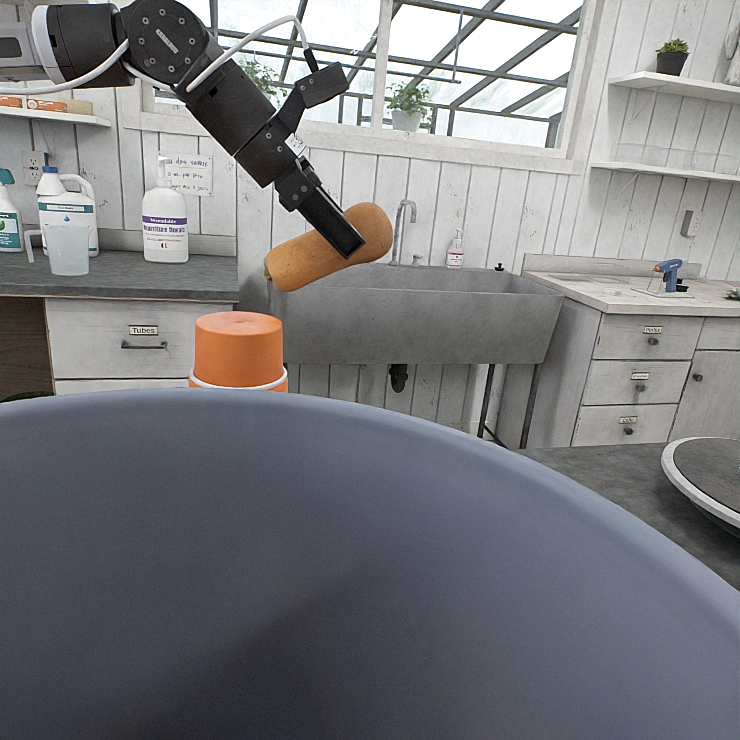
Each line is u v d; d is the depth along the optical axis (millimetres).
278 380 448
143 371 1668
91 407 221
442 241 2411
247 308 2303
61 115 1705
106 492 231
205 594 257
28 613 224
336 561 250
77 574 233
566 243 2565
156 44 415
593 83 2320
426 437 224
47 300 1532
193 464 240
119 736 259
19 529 215
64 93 1883
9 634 221
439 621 230
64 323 1564
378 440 232
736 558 610
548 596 193
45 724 238
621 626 169
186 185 2075
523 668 202
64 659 237
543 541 194
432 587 231
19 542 216
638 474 775
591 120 2375
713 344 2193
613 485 739
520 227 2482
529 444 2516
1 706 224
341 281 2253
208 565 254
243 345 418
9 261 1728
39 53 411
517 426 2620
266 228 2207
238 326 434
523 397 2566
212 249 2161
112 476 230
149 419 231
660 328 2097
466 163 2307
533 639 198
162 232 1879
